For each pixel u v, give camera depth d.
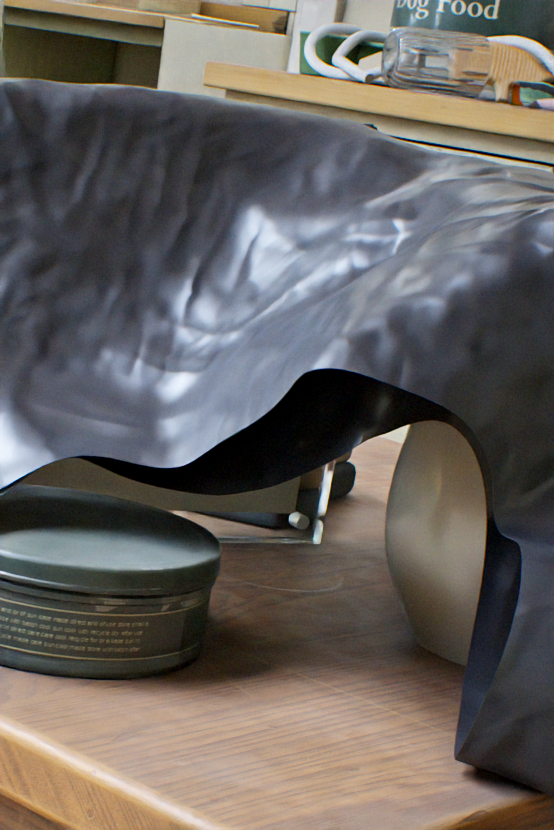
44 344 0.634
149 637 0.578
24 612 0.567
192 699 0.569
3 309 0.636
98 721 0.539
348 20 2.565
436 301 0.568
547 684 0.522
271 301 0.646
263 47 5.207
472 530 0.618
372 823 0.495
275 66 5.187
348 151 0.704
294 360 0.576
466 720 0.559
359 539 0.798
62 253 0.648
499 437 0.568
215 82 2.124
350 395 0.583
